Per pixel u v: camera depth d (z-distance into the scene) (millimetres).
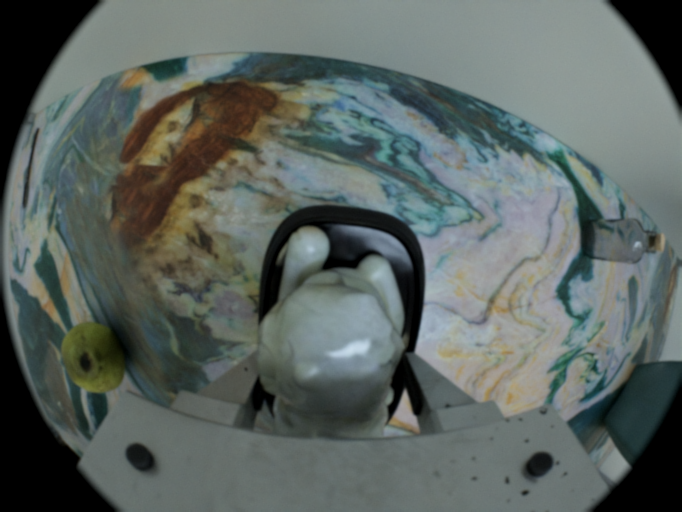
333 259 101
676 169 78
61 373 143
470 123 175
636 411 148
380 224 96
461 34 109
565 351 195
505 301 183
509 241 181
